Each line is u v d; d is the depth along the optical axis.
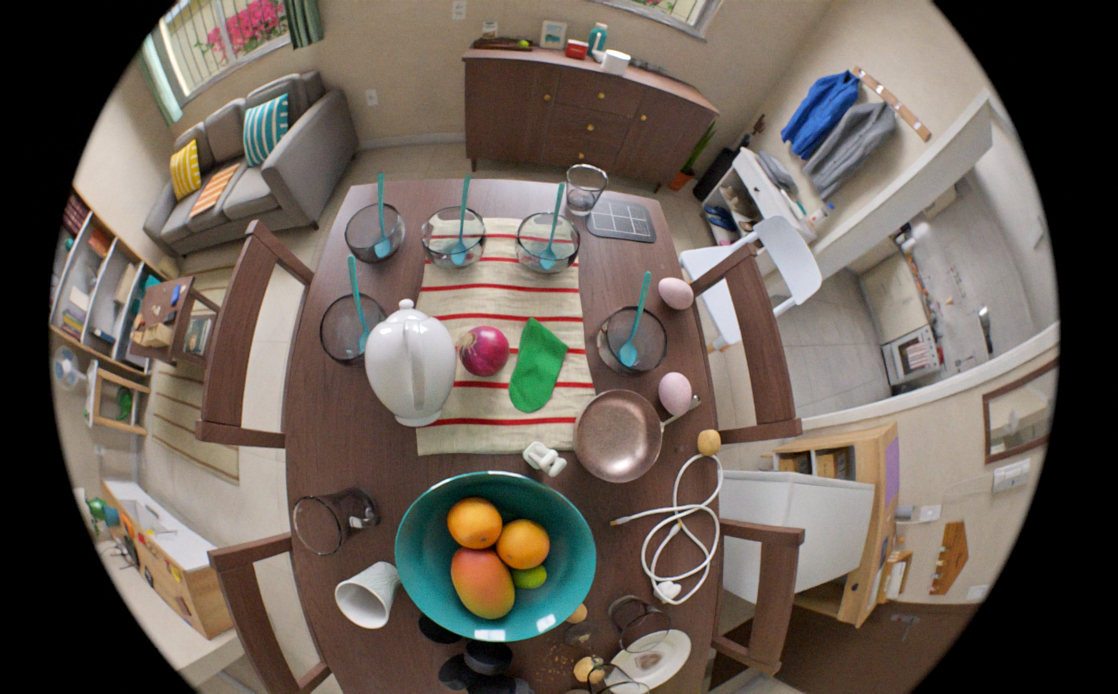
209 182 0.759
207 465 0.654
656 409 0.486
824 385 1.614
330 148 1.109
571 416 0.454
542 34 0.943
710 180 1.764
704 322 1.527
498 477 0.337
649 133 1.325
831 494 0.487
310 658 0.416
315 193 1.099
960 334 0.960
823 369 1.668
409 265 0.492
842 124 0.671
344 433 0.370
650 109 1.170
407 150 1.604
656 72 1.175
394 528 0.336
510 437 0.424
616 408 0.457
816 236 1.123
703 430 0.488
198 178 0.683
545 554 0.313
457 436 0.409
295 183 0.908
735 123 1.475
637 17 0.862
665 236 0.644
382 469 0.366
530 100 1.130
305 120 0.832
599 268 0.567
